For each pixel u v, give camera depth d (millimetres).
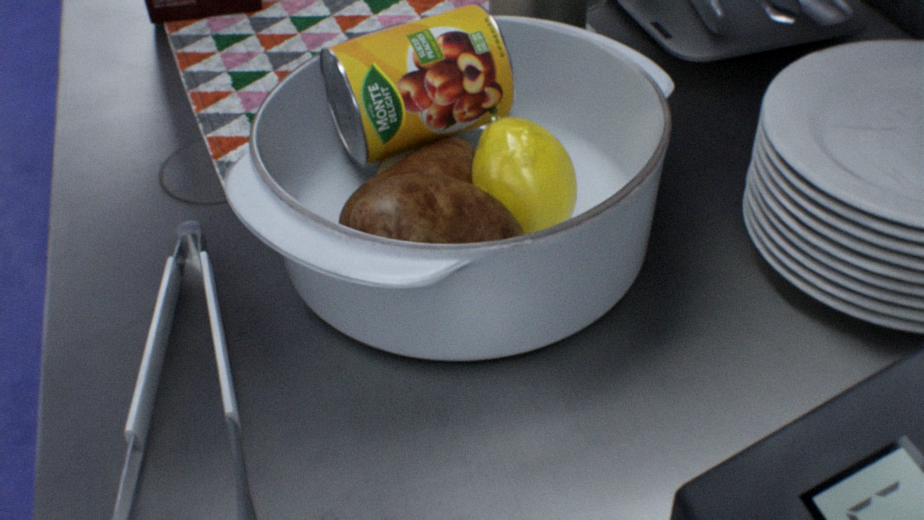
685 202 615
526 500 449
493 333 494
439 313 482
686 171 640
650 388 497
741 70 736
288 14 833
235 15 837
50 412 504
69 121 724
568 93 625
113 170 672
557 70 621
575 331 519
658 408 487
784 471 289
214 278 571
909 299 486
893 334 519
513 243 450
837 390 491
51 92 2535
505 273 463
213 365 524
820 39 737
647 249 581
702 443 469
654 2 828
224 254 596
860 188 481
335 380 512
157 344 512
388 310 489
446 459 469
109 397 510
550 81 629
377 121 549
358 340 523
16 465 1597
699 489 299
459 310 480
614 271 509
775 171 518
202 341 539
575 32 602
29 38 2778
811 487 282
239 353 530
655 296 550
